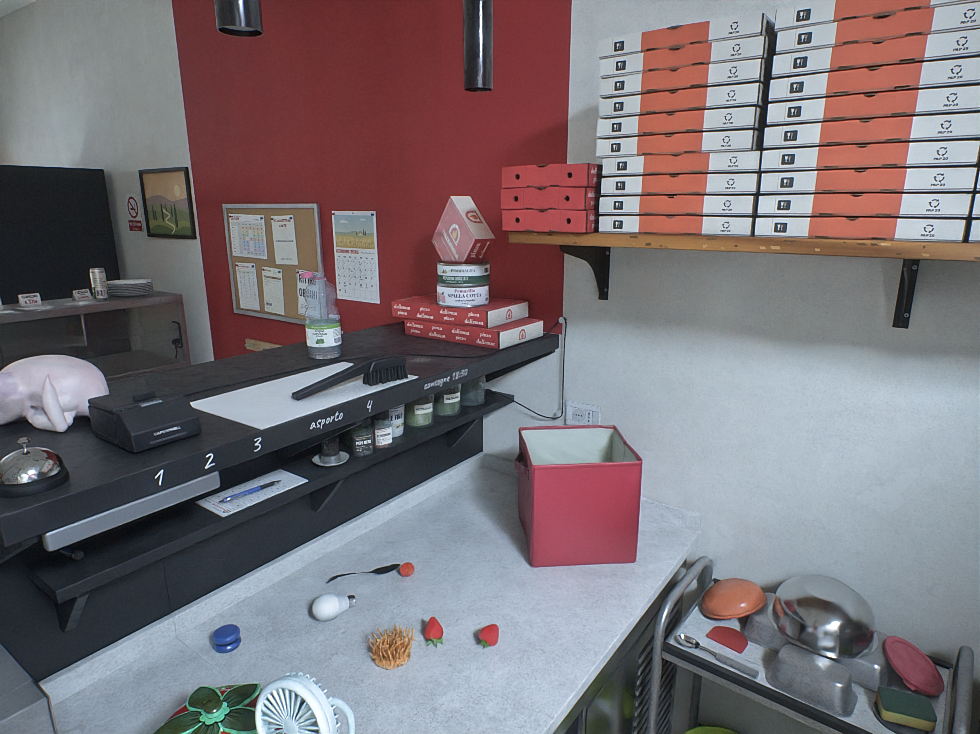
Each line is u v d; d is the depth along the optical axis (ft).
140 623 4.155
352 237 7.729
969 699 3.975
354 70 7.148
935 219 3.406
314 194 7.990
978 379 4.331
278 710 2.528
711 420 5.518
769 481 5.328
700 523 5.720
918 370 4.528
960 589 4.658
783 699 4.359
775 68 3.692
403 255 7.295
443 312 5.939
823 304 4.803
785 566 5.399
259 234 8.786
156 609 4.232
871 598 5.040
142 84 9.842
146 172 10.217
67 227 10.538
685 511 5.749
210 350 10.297
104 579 3.499
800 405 5.054
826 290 4.771
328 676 3.955
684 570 5.857
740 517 5.546
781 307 4.985
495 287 6.608
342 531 5.452
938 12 3.206
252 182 8.699
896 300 4.518
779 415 5.167
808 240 3.752
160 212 10.281
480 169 6.410
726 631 5.059
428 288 7.171
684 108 4.036
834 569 5.163
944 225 3.371
